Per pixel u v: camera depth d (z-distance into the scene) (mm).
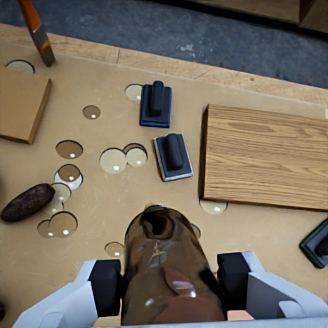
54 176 504
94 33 1608
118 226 495
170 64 579
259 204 517
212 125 532
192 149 541
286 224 524
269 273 95
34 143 514
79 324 97
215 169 513
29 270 465
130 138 534
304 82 1668
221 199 505
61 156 513
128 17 1654
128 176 517
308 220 530
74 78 551
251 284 97
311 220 531
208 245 502
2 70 522
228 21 1716
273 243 514
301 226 526
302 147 540
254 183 514
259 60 1673
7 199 487
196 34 1673
